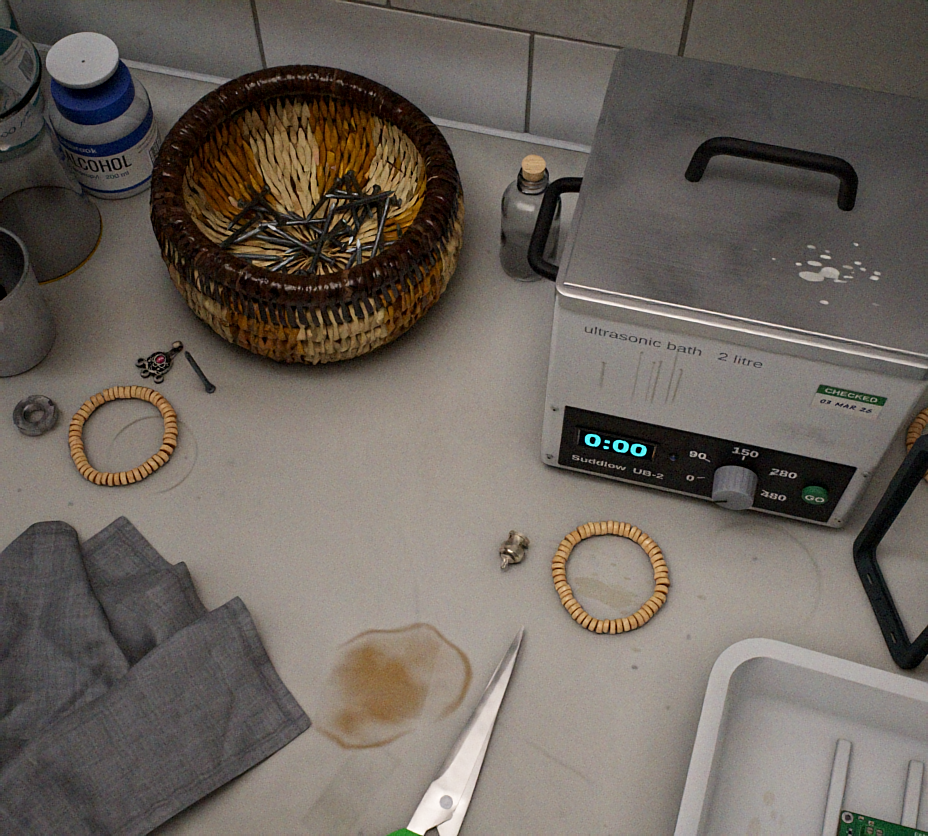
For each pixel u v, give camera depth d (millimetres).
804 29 811
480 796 719
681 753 730
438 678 753
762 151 652
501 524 801
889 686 702
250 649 747
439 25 885
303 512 806
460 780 717
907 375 636
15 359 842
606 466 789
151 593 747
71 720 700
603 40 860
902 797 714
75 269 898
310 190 919
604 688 749
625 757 729
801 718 736
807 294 645
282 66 865
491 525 801
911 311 639
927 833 698
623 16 838
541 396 847
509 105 934
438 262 819
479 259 903
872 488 812
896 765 723
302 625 769
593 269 653
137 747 700
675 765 727
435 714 742
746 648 714
